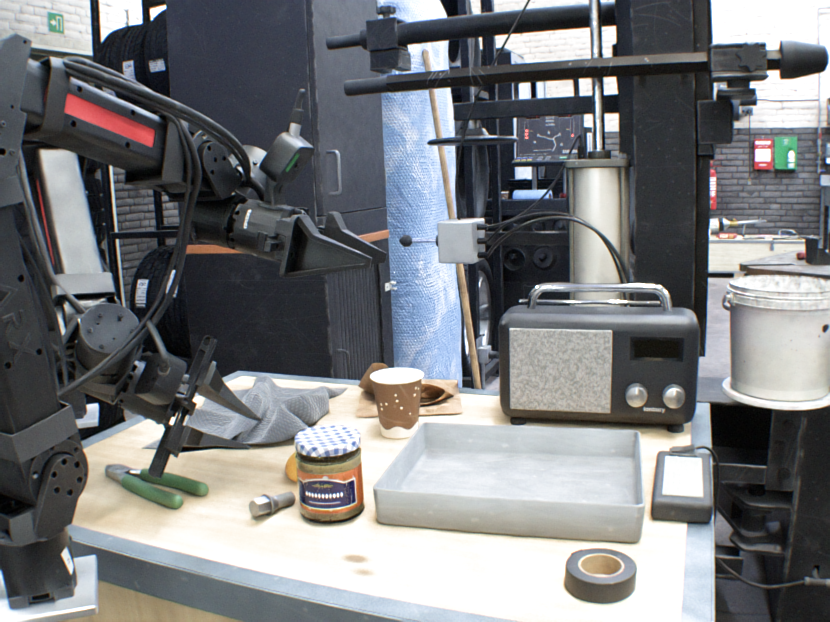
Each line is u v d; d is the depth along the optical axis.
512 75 1.381
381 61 1.708
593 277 1.441
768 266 1.763
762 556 1.823
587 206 1.422
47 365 0.545
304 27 1.790
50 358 0.619
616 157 7.364
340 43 1.751
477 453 0.860
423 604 0.557
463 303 2.393
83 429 2.027
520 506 0.652
